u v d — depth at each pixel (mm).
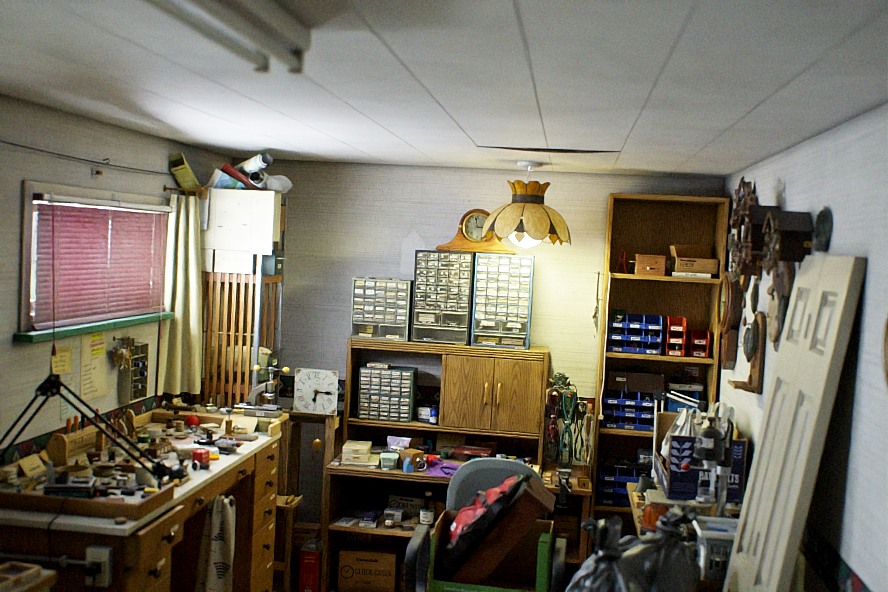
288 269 5435
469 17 1783
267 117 3482
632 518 5207
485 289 5192
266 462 4286
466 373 5027
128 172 4191
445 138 3860
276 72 2506
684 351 5072
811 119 2837
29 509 3035
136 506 2986
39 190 3484
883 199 2467
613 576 2730
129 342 4210
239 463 3930
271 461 4360
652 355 4865
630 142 3663
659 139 3518
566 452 5277
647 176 5145
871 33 1752
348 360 5107
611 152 4017
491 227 4622
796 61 2025
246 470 3932
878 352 2432
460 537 3571
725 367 4470
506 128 3425
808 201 3250
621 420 5075
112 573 2949
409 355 5367
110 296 3997
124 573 2953
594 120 3099
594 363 5232
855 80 2205
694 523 3447
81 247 3737
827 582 2759
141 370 4393
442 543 3832
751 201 4142
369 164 5342
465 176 5275
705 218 5076
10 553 2980
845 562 2601
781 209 3663
